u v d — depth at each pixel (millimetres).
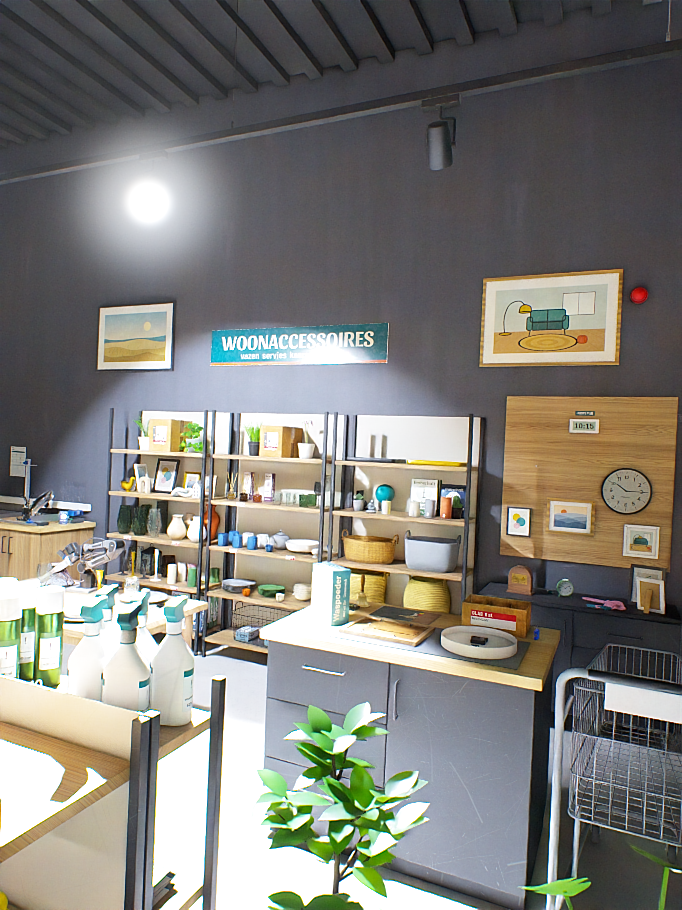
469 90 2212
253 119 5290
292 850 2639
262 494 5206
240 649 5215
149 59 4944
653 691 1930
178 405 5576
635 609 3793
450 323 4585
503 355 4414
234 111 5368
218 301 5414
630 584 3932
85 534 5865
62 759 1212
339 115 2415
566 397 4234
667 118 4024
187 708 1380
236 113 5360
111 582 5869
